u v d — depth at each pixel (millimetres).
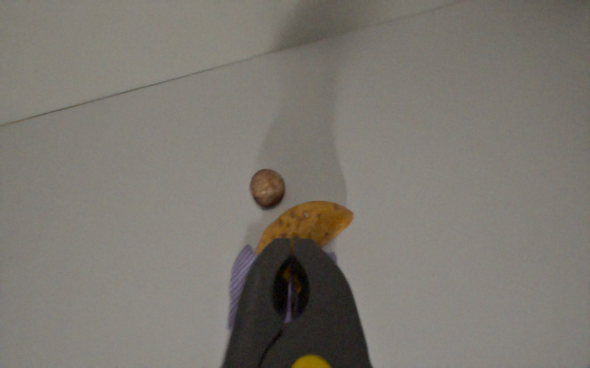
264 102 380
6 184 296
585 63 433
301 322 101
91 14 305
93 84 368
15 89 330
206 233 258
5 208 277
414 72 422
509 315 212
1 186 294
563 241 249
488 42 478
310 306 109
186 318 213
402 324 209
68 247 250
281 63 442
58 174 304
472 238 252
